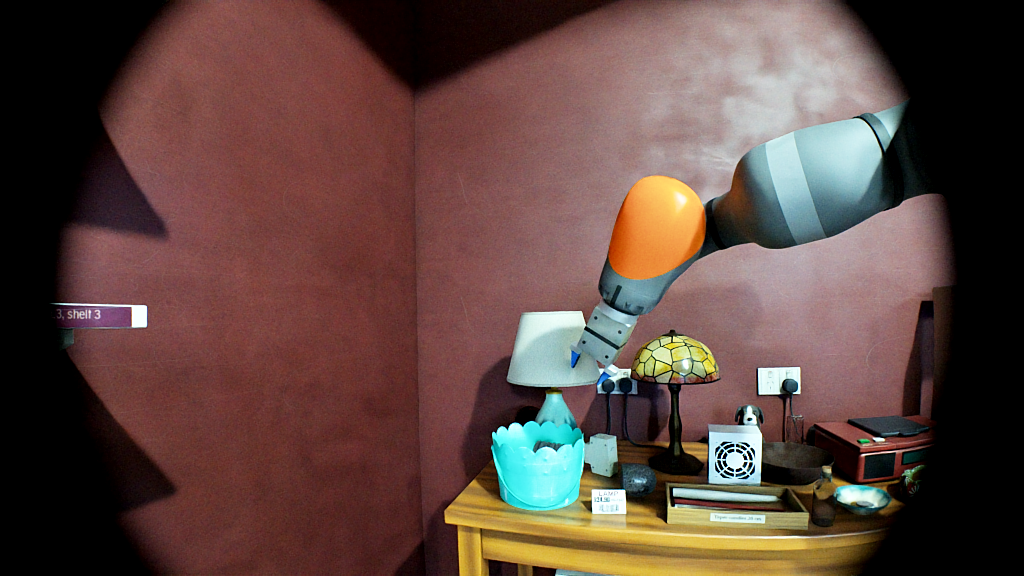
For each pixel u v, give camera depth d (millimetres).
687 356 859
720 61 1118
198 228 645
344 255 1029
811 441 924
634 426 1159
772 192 424
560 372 887
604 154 1214
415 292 1378
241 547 677
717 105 1119
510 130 1306
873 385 970
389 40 1253
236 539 669
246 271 742
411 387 1327
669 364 862
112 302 503
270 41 786
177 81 591
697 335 1118
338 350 993
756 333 1072
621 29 1209
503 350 1285
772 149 432
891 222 968
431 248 1375
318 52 934
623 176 1195
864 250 991
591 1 1240
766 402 1056
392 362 1225
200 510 609
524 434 911
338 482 960
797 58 1051
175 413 589
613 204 1201
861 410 977
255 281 762
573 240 1232
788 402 1038
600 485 841
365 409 1085
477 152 1338
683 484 754
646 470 767
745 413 917
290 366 840
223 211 694
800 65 1048
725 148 1111
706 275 1117
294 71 859
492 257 1308
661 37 1171
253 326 753
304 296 890
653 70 1177
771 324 1061
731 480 757
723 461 769
